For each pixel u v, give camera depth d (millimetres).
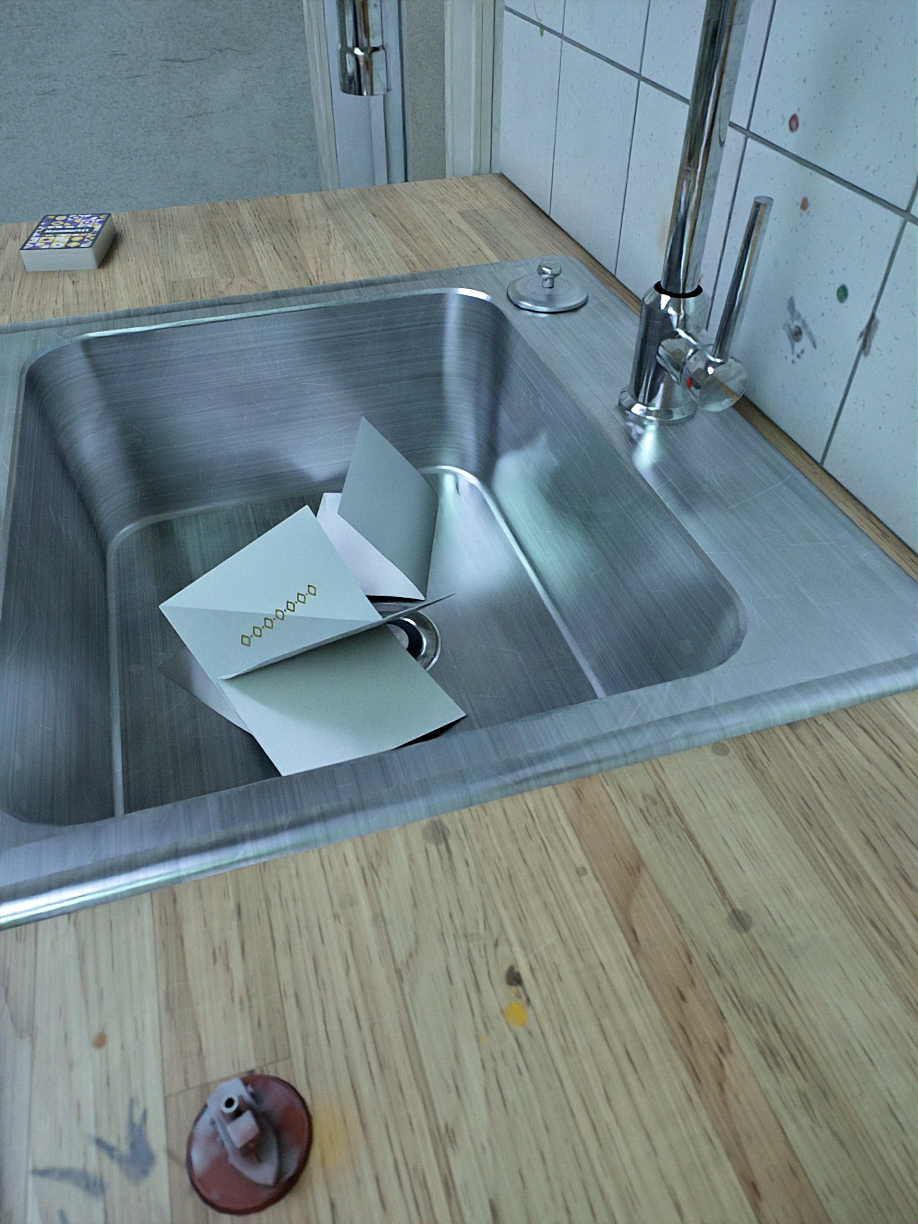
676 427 578
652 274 692
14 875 342
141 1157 273
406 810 361
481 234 835
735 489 527
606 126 714
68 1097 286
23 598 497
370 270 774
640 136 667
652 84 640
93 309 719
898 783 374
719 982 312
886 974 314
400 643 665
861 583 464
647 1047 296
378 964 318
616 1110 282
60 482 659
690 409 582
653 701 405
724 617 469
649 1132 278
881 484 496
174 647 673
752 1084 288
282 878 343
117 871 341
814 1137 276
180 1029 301
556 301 705
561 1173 269
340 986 312
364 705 611
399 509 732
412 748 386
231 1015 305
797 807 366
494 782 371
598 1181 268
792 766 381
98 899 335
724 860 348
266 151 1943
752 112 539
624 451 558
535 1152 274
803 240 517
